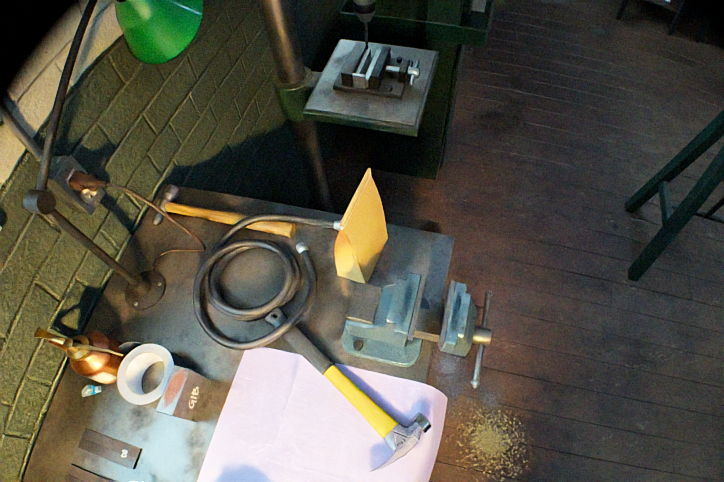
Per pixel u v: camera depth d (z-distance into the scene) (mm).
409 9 1190
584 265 1810
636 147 2121
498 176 2019
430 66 987
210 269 767
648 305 1729
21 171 539
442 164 1914
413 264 785
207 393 684
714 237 1882
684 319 1701
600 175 2030
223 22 946
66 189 595
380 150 1898
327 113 921
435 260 789
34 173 565
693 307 1725
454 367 1621
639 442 1493
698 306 1727
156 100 804
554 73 2371
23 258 583
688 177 2041
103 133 689
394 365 703
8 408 593
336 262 727
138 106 758
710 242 1870
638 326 1689
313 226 822
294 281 752
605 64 2431
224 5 926
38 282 623
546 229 1889
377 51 955
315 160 1278
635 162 2074
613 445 1491
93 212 716
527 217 1917
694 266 1812
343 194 1974
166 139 872
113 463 633
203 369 701
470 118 2189
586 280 1779
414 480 639
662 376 1599
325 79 967
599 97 2288
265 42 1180
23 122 513
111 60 652
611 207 1946
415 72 922
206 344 720
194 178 1017
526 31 2562
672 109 2270
